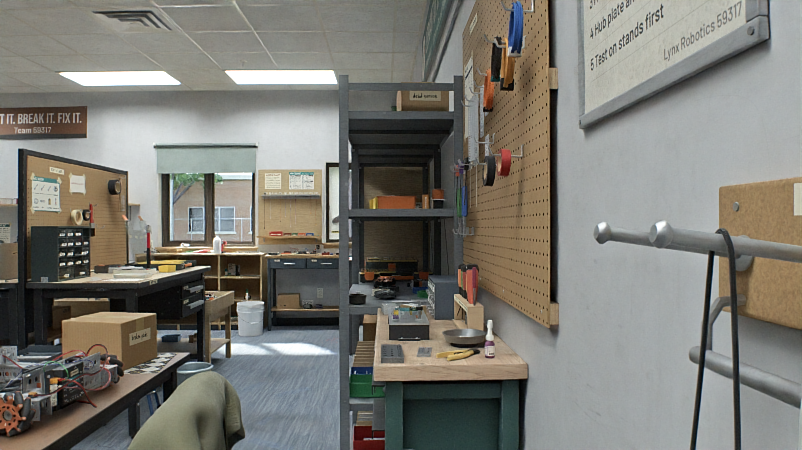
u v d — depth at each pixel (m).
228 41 5.259
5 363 1.621
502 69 1.258
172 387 2.089
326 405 3.949
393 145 3.167
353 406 2.276
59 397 1.386
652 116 0.703
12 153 7.071
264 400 4.056
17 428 1.251
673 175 0.652
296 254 6.818
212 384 1.513
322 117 7.190
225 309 5.273
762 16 0.478
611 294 0.835
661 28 0.662
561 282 1.075
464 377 1.308
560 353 1.079
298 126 7.181
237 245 7.268
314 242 7.178
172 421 1.315
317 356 5.465
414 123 2.536
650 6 0.688
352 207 3.166
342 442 2.270
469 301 1.642
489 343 1.365
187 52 5.571
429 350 1.431
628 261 0.776
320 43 5.351
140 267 3.788
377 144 3.164
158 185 7.138
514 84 1.347
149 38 5.129
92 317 1.964
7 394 1.263
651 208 0.708
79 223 3.725
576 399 0.986
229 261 7.152
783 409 0.463
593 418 0.904
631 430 0.762
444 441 1.369
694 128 0.605
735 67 0.530
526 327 1.340
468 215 2.093
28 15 4.477
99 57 5.670
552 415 1.128
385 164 4.099
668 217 0.664
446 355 1.384
